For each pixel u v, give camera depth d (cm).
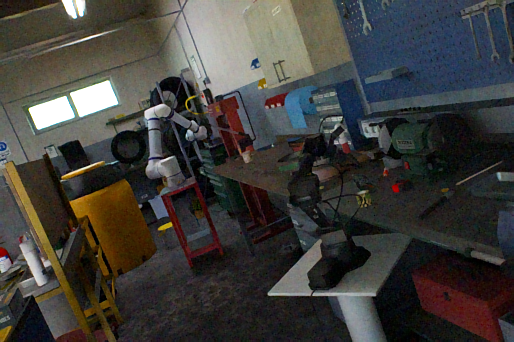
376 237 179.8
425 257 235.1
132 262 519.4
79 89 834.7
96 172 502.6
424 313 207.9
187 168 706.6
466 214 130.9
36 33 713.4
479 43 174.1
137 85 848.7
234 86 496.2
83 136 825.2
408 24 205.8
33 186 277.1
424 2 191.8
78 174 496.6
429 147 159.2
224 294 363.0
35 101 810.8
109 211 507.8
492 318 170.2
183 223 647.6
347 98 265.2
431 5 188.9
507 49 163.9
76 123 820.2
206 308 350.1
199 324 327.9
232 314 324.6
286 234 447.6
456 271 196.1
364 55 246.5
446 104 205.4
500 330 171.9
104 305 384.2
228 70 493.6
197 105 718.4
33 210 234.7
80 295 279.4
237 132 431.9
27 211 233.9
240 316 317.7
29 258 238.0
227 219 582.7
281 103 343.3
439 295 194.9
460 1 174.6
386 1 207.2
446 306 193.4
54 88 805.3
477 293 175.8
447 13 182.7
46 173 341.7
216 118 482.9
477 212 129.6
